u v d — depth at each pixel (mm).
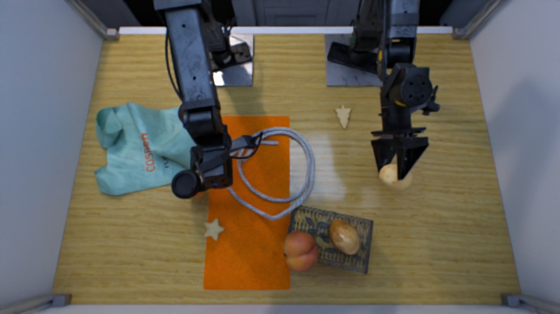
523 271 716
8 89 615
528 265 702
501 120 789
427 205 784
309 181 773
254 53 917
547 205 650
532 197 690
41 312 652
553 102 636
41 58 698
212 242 756
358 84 873
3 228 604
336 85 875
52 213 730
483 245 755
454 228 767
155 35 937
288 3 1409
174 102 871
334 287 728
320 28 946
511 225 754
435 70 898
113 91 882
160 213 780
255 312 652
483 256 747
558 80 624
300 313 644
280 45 925
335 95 876
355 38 759
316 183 802
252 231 764
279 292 726
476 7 1610
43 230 703
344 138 838
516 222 738
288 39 931
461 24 1743
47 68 715
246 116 854
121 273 739
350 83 874
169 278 735
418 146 549
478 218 774
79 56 826
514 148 744
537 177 676
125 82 890
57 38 747
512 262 743
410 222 772
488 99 840
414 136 553
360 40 755
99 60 912
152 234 765
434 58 910
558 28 624
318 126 848
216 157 513
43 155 703
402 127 563
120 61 911
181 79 479
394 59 549
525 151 710
